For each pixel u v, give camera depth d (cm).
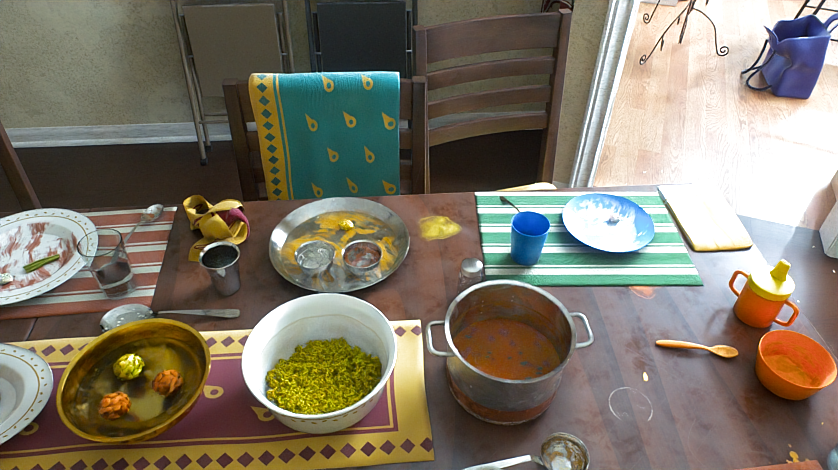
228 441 92.0
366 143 141.8
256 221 129.7
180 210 132.0
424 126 139.0
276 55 251.3
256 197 147.7
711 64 353.6
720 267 121.5
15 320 108.8
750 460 91.2
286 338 102.0
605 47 209.9
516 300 101.9
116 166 270.9
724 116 310.7
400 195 137.1
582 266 120.9
